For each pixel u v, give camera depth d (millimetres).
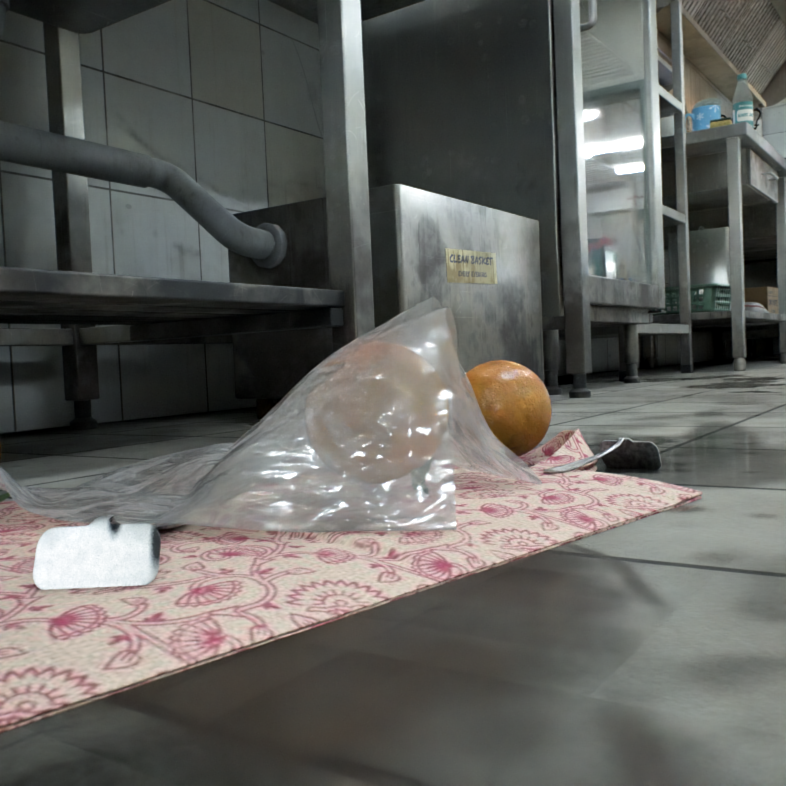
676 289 2960
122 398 1462
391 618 282
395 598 303
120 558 302
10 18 1300
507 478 517
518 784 170
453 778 173
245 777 178
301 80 1870
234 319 1046
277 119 1803
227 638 259
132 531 306
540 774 173
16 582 310
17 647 243
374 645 256
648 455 601
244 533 394
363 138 991
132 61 1490
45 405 1340
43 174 1343
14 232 1301
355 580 311
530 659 238
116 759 188
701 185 2973
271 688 225
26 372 1314
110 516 313
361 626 275
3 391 1282
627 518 422
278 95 1807
